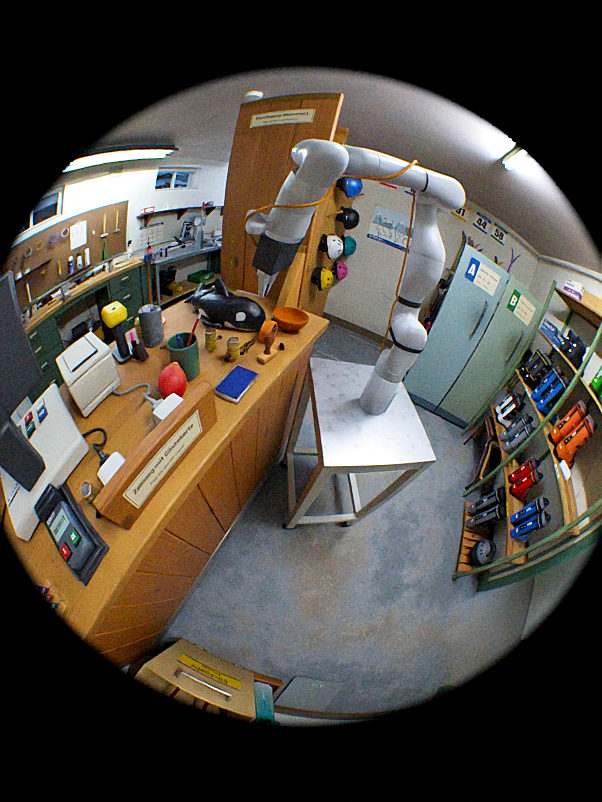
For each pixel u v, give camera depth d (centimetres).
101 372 36.6
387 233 196.9
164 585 39.9
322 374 82.5
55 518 14.7
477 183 72.4
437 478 156.1
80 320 151.0
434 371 185.2
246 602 78.0
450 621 65.0
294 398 107.6
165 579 40.1
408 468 65.5
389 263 220.1
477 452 184.3
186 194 186.7
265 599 81.7
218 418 45.9
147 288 189.0
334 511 128.1
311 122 29.1
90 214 82.0
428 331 185.8
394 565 104.0
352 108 39.7
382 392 66.2
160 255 200.0
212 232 286.8
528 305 101.9
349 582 95.2
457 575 89.6
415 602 82.7
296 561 101.9
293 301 83.6
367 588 92.4
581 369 46.2
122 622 17.2
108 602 12.6
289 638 64.5
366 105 32.8
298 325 70.1
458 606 73.5
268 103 21.9
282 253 35.6
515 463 113.7
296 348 68.9
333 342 263.5
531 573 42.5
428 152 67.5
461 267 121.2
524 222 72.6
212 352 60.4
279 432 108.3
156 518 28.2
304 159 18.2
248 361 60.4
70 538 14.2
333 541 113.8
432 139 46.3
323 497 133.9
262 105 22.9
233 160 47.2
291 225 30.0
